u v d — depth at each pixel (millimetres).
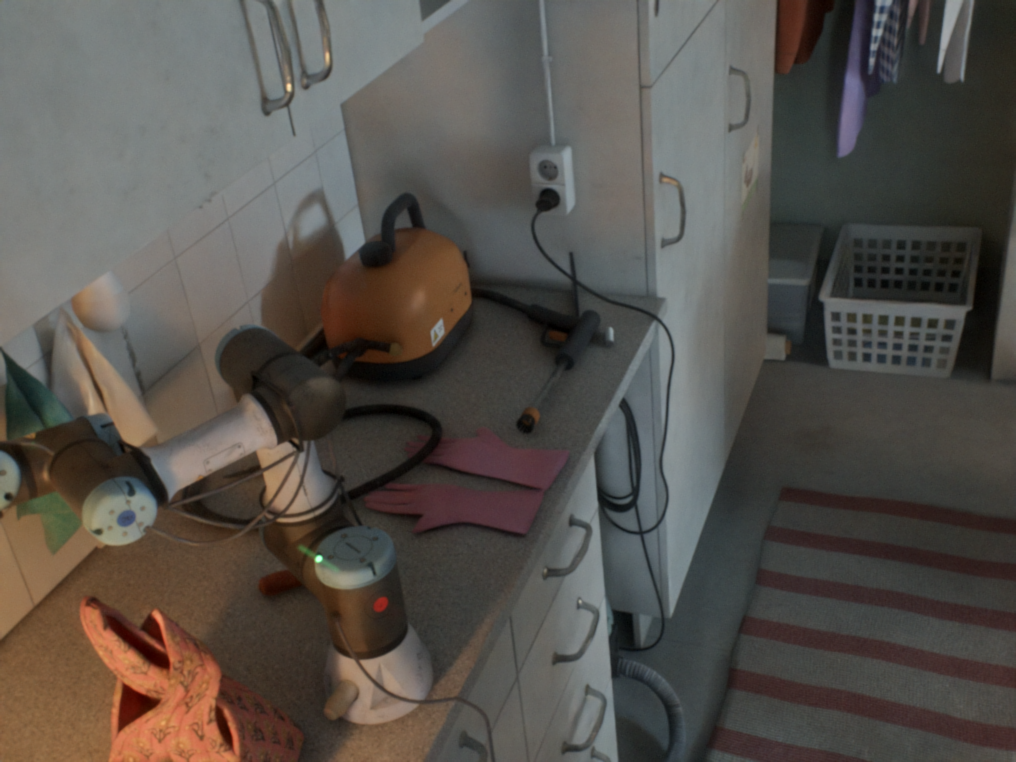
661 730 2554
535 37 2091
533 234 2104
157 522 1803
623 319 2204
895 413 3469
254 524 1287
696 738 2528
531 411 1907
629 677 2531
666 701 2508
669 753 2457
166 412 1877
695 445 2760
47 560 1672
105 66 1172
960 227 3869
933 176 3855
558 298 2299
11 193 1076
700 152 2487
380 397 2048
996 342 3446
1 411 1566
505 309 2281
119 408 1659
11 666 1572
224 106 1352
